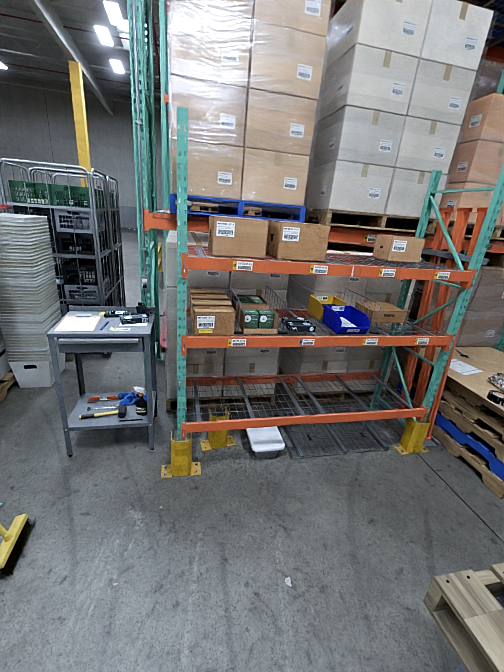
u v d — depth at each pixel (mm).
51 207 2987
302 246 1841
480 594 917
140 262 2351
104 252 3563
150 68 2706
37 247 2659
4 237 2455
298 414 2892
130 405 2428
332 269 1816
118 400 2476
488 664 854
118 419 2260
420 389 2726
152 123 2856
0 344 2795
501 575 974
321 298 2501
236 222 1713
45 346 2833
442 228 2271
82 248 3210
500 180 1849
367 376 2916
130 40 1868
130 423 2230
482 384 2459
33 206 2954
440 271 1971
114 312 2241
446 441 2620
